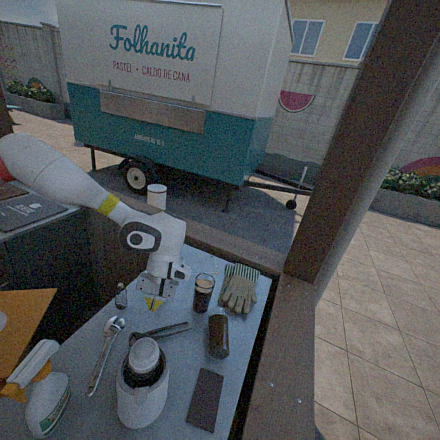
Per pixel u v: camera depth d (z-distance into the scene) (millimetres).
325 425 1391
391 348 1945
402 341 2030
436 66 733
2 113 1600
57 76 8082
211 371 632
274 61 2846
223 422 545
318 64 5061
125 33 3004
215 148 3199
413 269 3117
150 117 3335
